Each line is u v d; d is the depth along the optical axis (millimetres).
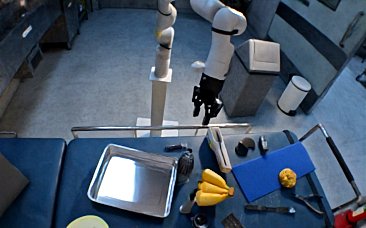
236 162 879
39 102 1845
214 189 683
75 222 527
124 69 2409
